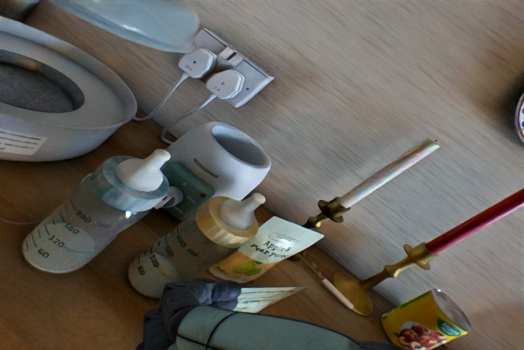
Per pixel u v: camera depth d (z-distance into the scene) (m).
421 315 0.521
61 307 0.285
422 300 0.536
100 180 0.262
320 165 0.611
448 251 0.598
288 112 0.601
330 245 0.644
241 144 0.537
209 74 0.580
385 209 0.605
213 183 0.442
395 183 0.590
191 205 0.435
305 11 0.556
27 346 0.251
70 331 0.275
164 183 0.298
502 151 0.541
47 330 0.266
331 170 0.609
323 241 0.645
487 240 0.579
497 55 0.511
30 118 0.366
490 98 0.527
